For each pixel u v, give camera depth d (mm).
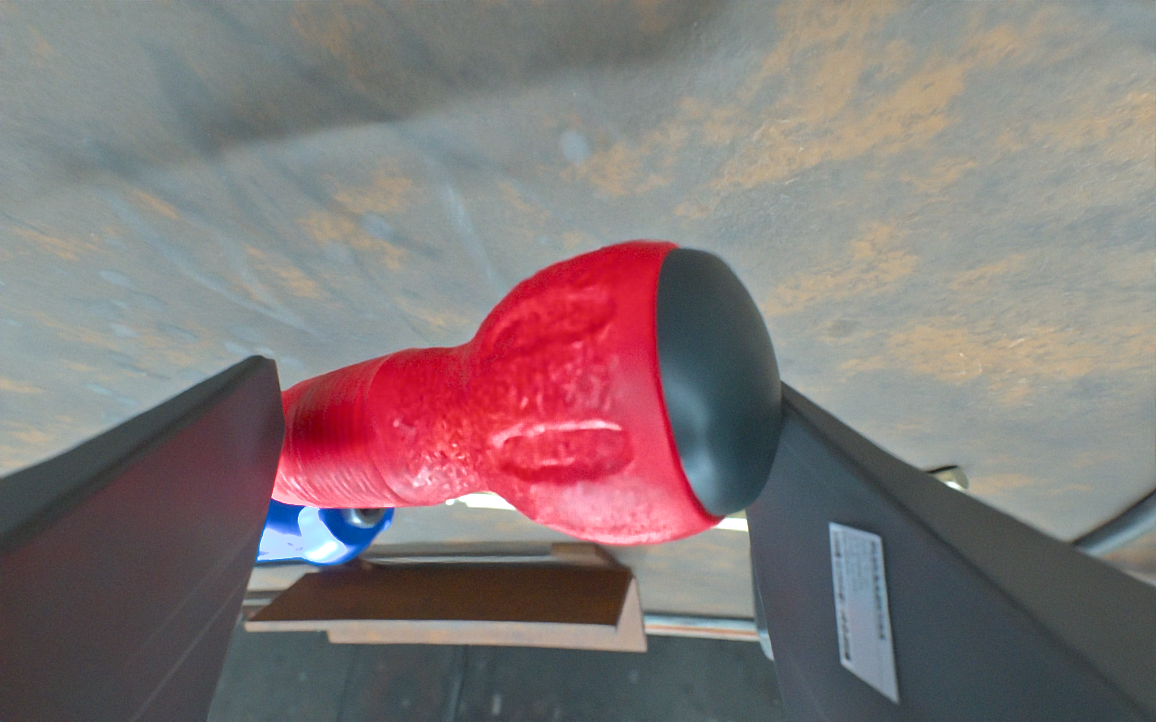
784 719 636
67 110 121
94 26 106
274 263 154
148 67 110
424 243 142
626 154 115
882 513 61
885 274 141
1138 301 146
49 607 53
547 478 67
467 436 75
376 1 96
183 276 162
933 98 103
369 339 183
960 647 53
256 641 841
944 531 56
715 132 110
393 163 122
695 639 688
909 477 64
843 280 144
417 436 81
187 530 68
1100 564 54
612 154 115
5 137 128
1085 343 161
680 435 61
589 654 711
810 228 129
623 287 64
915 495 61
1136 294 144
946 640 54
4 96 120
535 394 64
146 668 64
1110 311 150
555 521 71
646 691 679
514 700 712
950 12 92
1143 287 142
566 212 129
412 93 108
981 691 51
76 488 55
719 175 118
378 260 149
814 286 146
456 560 476
